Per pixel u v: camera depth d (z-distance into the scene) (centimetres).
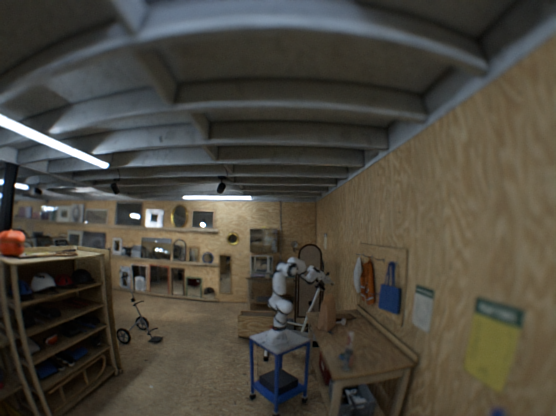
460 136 97.6
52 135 169.1
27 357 82.2
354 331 185.8
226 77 124.9
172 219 532.6
